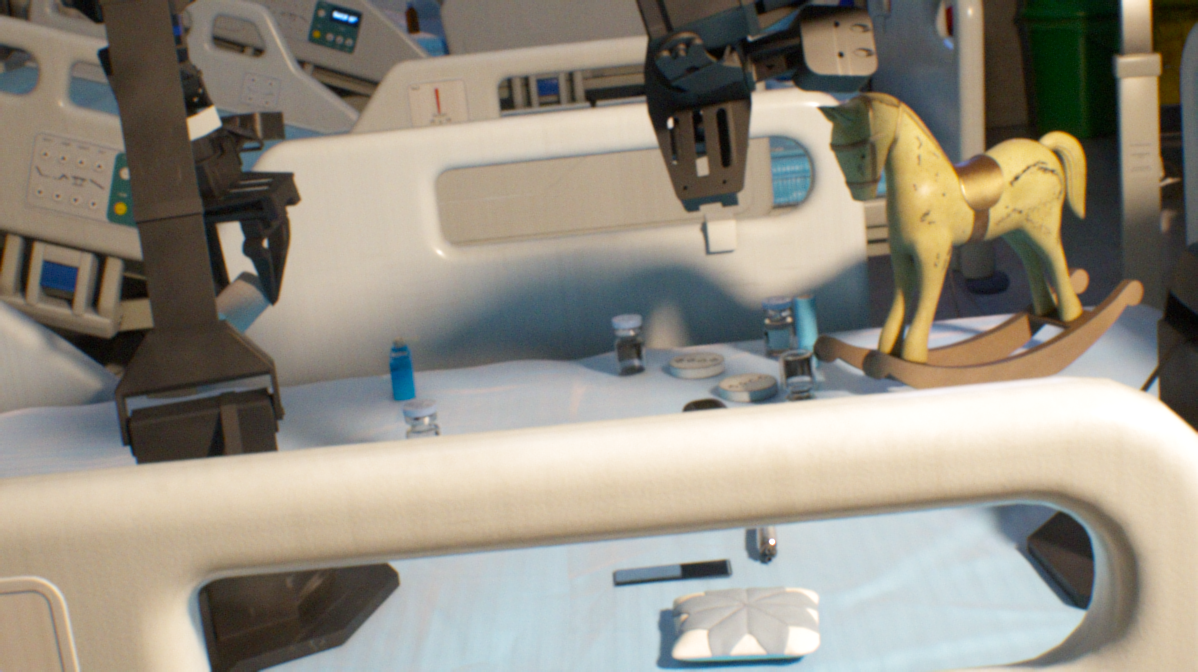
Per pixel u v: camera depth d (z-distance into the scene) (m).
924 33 2.834
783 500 0.624
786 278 1.596
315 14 4.336
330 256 1.596
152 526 0.629
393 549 0.632
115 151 2.563
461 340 1.616
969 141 2.595
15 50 3.925
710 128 0.989
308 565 0.637
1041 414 0.618
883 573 1.006
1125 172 2.562
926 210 1.266
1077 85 5.821
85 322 2.662
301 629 0.991
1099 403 0.619
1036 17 5.819
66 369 1.629
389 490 0.626
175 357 1.003
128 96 0.987
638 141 1.565
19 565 0.634
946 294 3.995
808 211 1.583
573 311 1.607
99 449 1.428
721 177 0.979
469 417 1.403
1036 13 5.819
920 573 1.000
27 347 1.623
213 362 1.008
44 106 2.548
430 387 1.504
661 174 2.562
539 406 1.409
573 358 1.619
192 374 1.006
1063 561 0.971
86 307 2.662
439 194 2.577
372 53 4.362
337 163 1.573
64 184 2.577
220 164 1.377
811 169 1.584
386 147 1.569
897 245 1.290
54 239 2.604
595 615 0.992
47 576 0.635
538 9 4.328
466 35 4.347
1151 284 2.602
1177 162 5.290
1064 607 0.935
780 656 0.902
